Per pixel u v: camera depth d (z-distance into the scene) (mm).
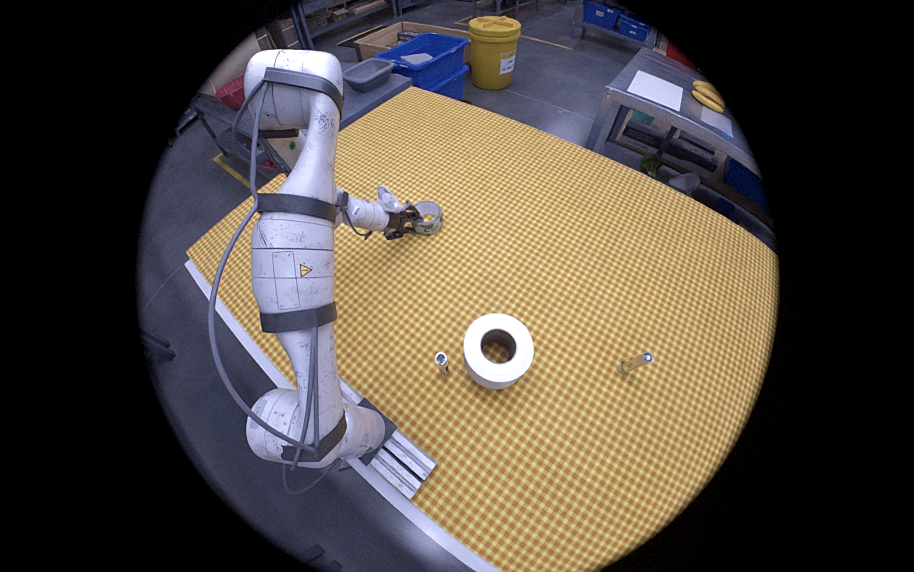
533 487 558
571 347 706
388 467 559
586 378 666
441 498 554
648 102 948
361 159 1099
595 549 485
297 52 266
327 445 305
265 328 283
